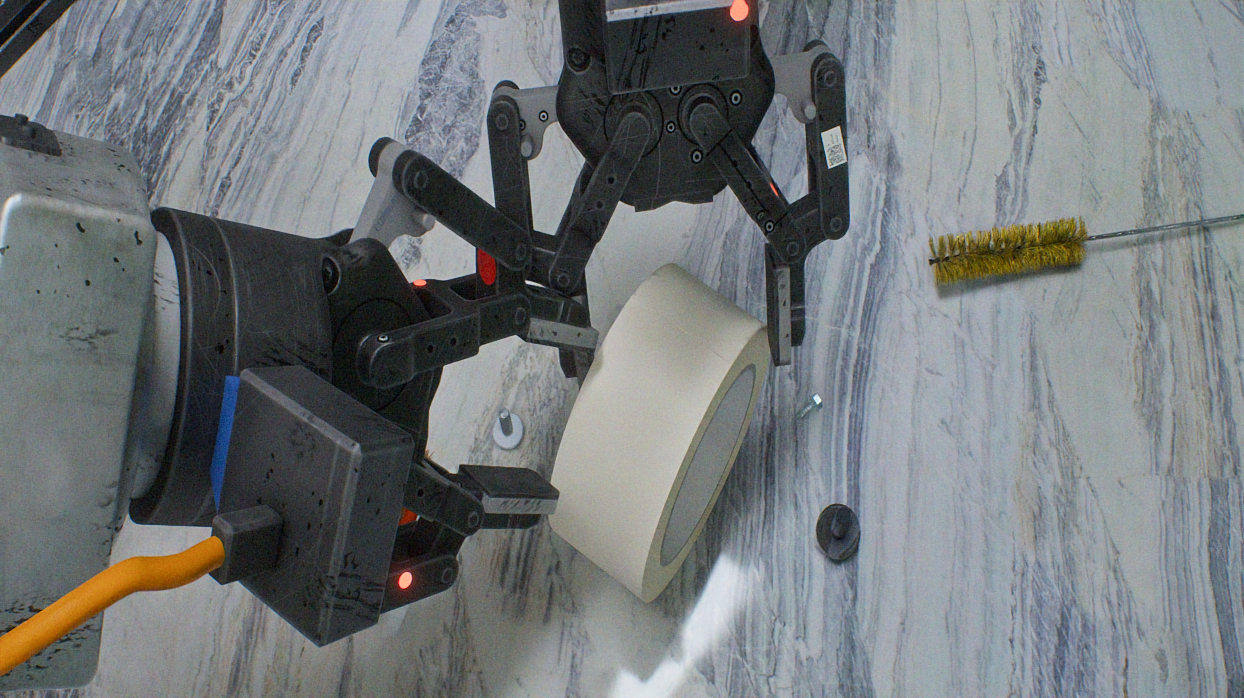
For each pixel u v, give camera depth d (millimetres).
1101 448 497
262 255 276
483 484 371
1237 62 615
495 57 614
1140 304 534
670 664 455
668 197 383
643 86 284
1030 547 475
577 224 378
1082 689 444
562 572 474
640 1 271
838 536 469
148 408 247
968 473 493
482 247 333
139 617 463
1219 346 522
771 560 476
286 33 628
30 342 191
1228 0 641
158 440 252
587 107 367
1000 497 487
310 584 225
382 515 233
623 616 465
